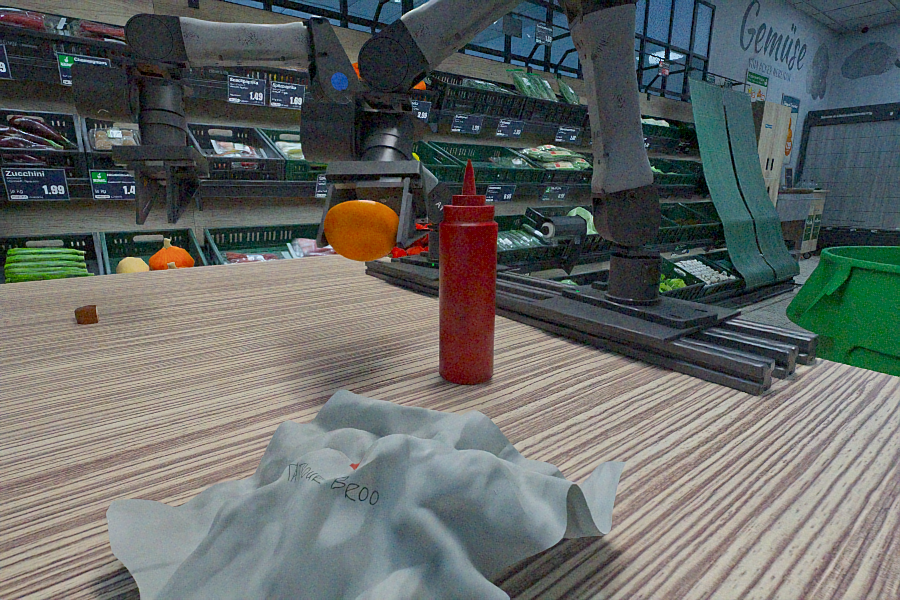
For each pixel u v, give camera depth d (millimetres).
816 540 255
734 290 3762
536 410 401
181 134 669
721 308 598
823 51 6744
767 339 496
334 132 527
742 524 267
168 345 558
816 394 435
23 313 692
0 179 1422
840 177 6568
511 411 399
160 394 427
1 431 362
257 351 539
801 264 6147
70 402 411
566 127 3143
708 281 3589
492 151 2999
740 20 5196
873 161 6271
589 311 580
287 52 702
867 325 1270
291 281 934
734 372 446
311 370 485
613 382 459
